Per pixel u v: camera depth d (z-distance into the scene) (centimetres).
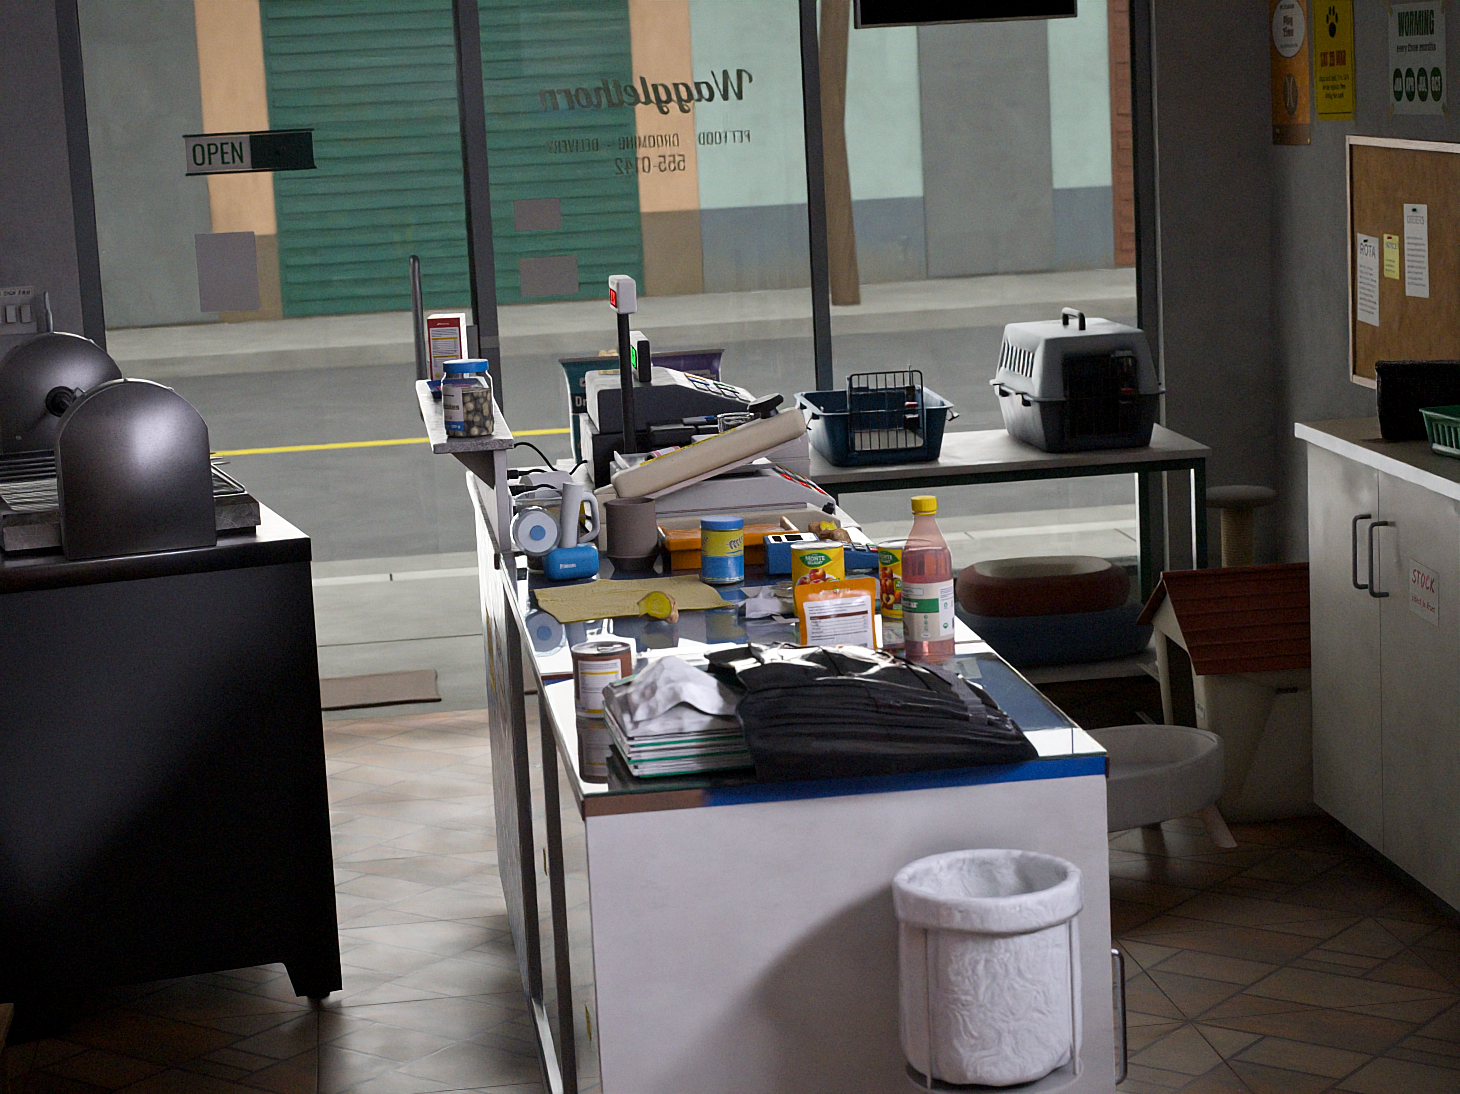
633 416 529.8
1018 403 740.3
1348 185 719.1
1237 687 644.0
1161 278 787.0
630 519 471.2
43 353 637.6
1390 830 585.4
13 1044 544.8
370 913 616.3
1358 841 626.4
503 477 497.1
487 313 770.1
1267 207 787.7
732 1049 341.7
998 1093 324.6
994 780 340.7
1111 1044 347.7
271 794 553.5
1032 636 739.4
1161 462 728.2
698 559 471.8
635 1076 340.7
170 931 550.8
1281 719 646.7
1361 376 720.4
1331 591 610.8
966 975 321.4
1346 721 607.2
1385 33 692.8
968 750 336.6
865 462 727.2
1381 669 583.9
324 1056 529.6
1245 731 646.5
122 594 539.2
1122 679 798.1
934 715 337.7
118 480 535.7
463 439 497.4
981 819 341.2
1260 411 796.3
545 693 390.5
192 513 541.0
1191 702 693.5
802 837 338.8
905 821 340.1
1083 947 345.3
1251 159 785.1
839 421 723.0
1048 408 727.9
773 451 493.4
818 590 387.7
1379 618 583.0
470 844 665.9
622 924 337.6
